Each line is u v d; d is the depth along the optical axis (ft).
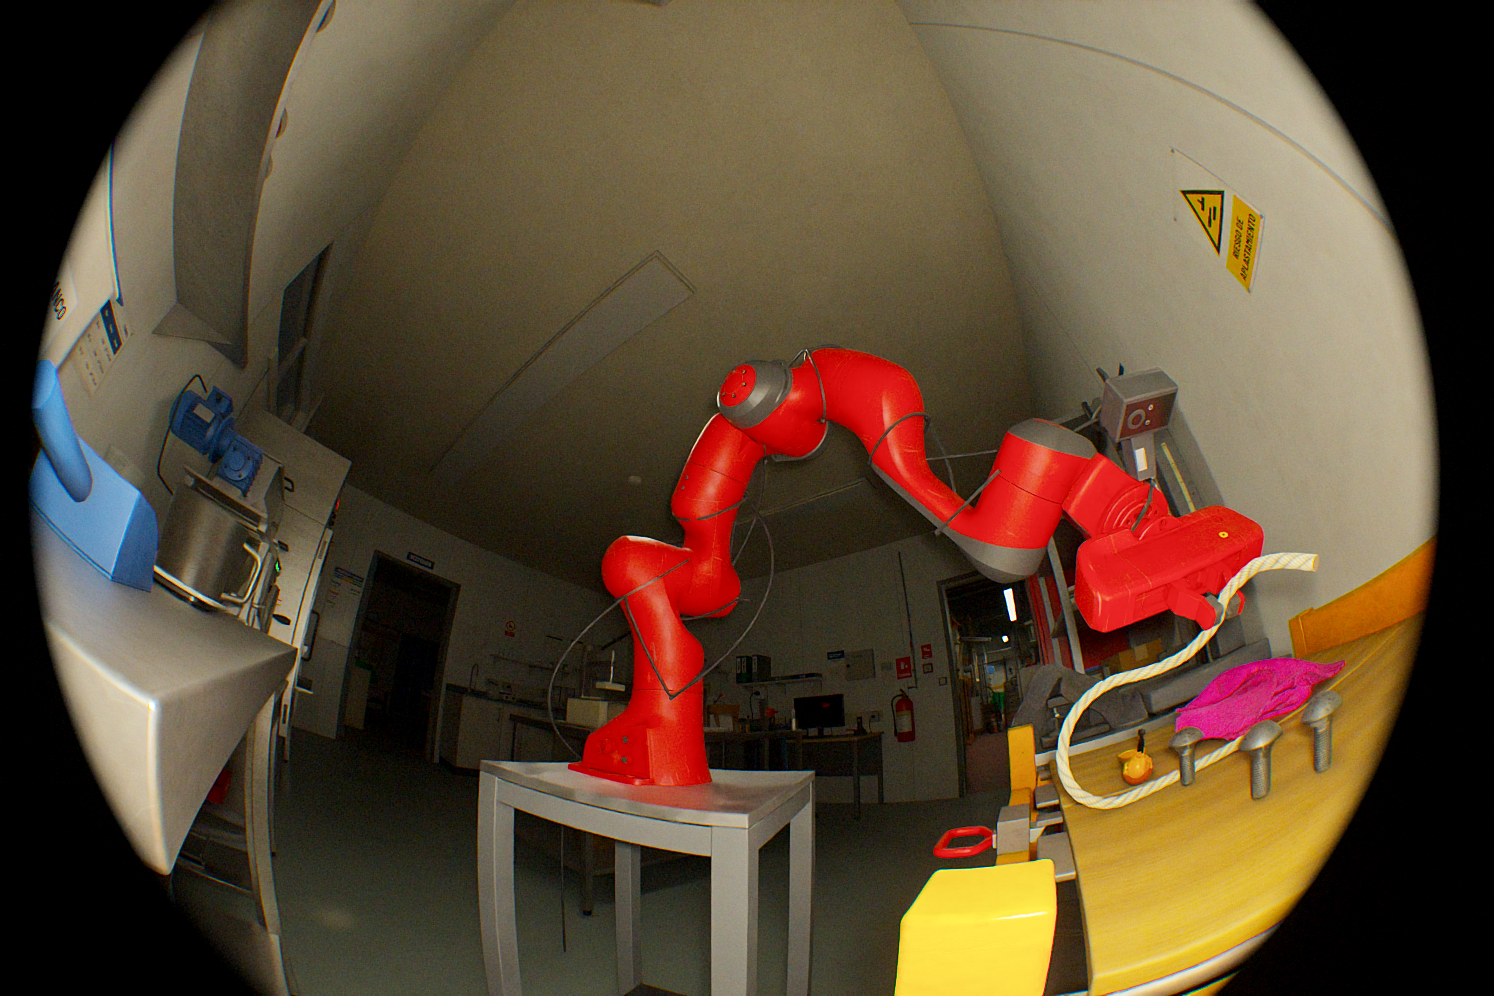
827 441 2.266
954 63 2.588
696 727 1.832
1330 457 0.519
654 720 1.761
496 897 1.046
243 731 0.267
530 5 2.399
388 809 4.801
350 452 9.792
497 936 0.919
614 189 4.777
